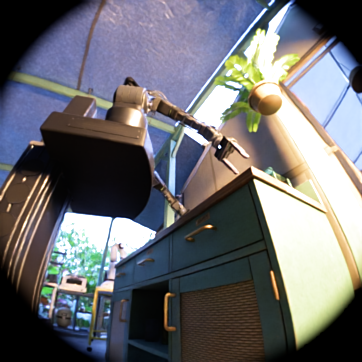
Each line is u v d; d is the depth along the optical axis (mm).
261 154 1365
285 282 302
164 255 716
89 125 446
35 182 429
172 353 468
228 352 336
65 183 573
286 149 1179
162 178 3672
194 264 540
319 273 387
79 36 1548
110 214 746
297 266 350
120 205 689
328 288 375
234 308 373
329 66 1979
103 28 1538
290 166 1114
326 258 451
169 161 2477
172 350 473
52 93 2005
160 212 4530
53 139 426
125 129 474
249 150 1498
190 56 1946
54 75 1837
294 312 272
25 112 2076
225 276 422
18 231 348
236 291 387
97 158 486
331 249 504
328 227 589
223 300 407
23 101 1967
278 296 297
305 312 286
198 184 2027
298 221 467
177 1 1479
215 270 457
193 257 554
